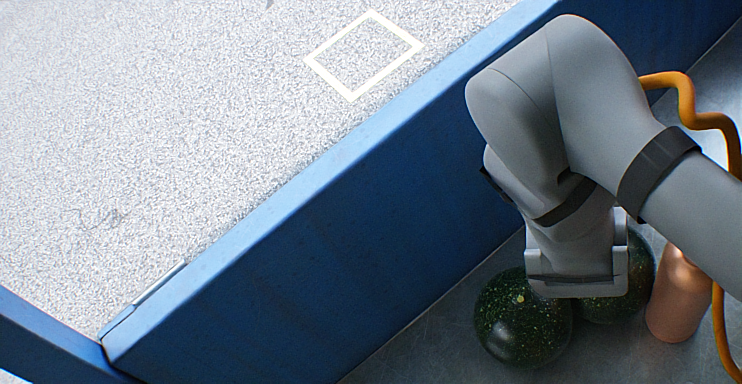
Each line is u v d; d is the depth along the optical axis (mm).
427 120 571
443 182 647
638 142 252
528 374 719
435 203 662
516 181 360
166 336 541
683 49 807
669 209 236
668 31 748
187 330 553
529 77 283
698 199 226
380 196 600
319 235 582
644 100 272
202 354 588
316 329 678
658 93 838
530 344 640
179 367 579
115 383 527
